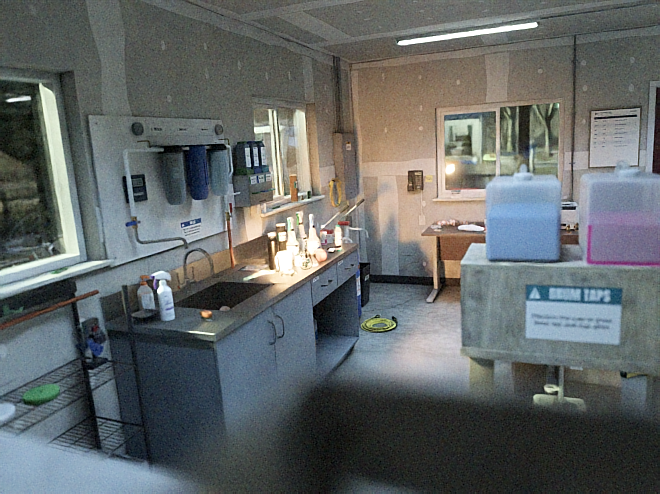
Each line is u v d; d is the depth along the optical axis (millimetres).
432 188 5621
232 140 3483
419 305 5159
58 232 9459
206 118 3201
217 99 3309
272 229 4042
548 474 241
